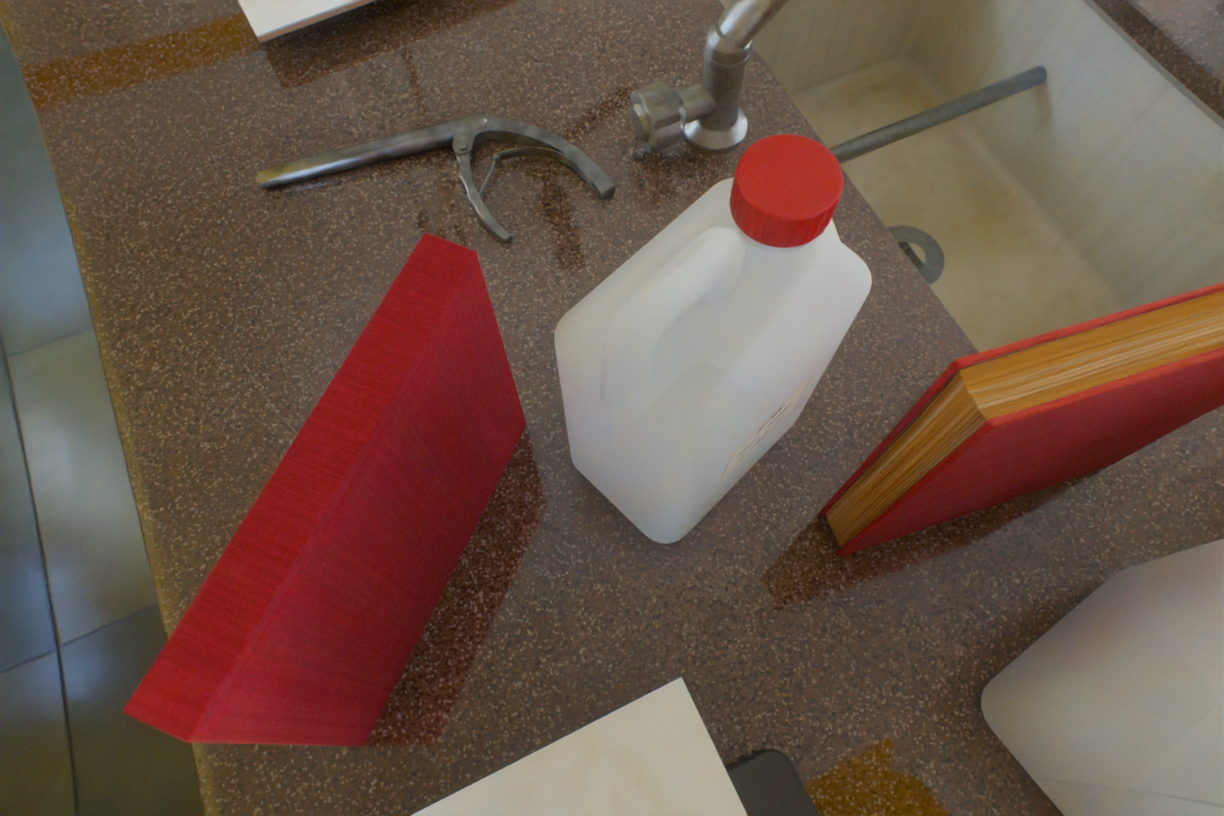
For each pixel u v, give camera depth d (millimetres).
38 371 1524
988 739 431
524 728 433
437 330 322
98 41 641
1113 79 698
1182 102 655
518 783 396
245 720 286
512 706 437
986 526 479
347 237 565
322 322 537
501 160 590
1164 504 485
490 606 459
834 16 809
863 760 426
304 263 556
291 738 331
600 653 449
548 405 512
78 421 1481
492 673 444
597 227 569
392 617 396
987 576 467
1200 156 658
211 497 486
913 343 530
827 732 432
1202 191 666
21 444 1463
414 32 647
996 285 804
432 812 390
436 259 330
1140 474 492
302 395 514
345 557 317
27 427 1477
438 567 437
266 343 530
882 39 875
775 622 456
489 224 561
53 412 1489
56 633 1326
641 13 656
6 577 1365
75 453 1456
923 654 449
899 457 360
